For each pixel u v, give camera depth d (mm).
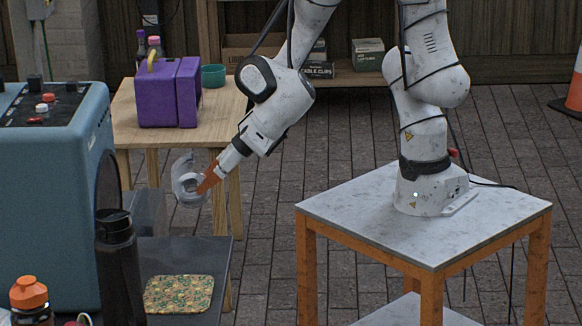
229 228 4125
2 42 5436
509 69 5435
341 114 5162
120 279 2022
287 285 3726
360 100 5326
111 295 2036
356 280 3751
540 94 5323
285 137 2431
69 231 2119
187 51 5442
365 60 5070
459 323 2886
